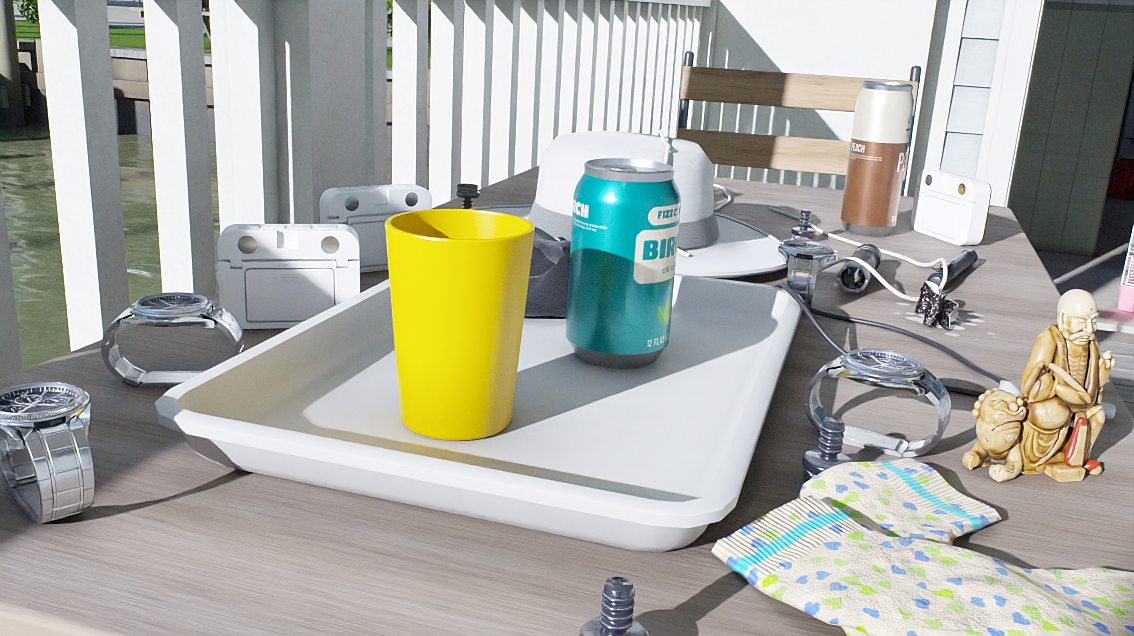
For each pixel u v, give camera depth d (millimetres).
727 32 3383
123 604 371
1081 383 512
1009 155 3316
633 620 357
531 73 1873
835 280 884
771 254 934
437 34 1513
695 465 501
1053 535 459
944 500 472
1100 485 513
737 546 421
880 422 578
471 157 1684
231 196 1143
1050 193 4457
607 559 419
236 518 435
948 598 380
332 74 1116
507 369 511
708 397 590
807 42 3316
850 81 1782
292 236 665
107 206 875
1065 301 506
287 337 572
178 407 470
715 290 741
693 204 894
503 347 503
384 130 1340
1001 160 3327
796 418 577
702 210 906
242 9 1044
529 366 623
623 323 612
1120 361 3061
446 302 482
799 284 765
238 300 667
